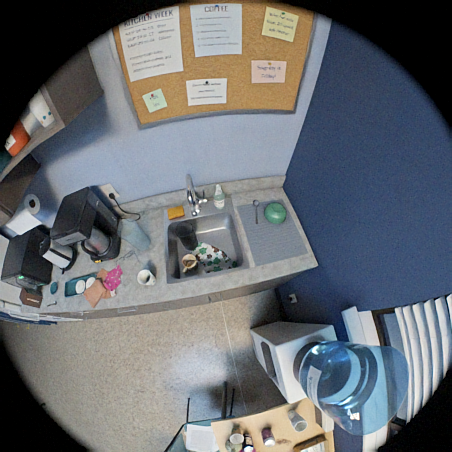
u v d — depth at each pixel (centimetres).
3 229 52.5
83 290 70.4
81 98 22.8
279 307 153.0
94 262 76.8
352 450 35.6
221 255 99.9
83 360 120.1
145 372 124.7
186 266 87.4
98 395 104.4
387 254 39.7
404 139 24.0
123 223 91.0
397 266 36.1
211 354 136.7
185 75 37.4
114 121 45.1
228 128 63.0
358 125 37.0
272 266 80.8
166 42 24.6
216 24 21.9
